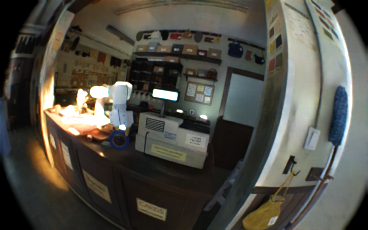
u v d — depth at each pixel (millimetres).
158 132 625
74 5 426
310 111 281
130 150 644
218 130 2250
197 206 486
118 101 528
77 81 3179
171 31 2292
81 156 600
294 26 231
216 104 2421
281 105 314
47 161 856
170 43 2364
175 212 518
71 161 663
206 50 2061
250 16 1267
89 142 566
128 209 593
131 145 707
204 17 1668
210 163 699
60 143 677
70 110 941
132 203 568
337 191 159
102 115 1013
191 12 1569
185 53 2138
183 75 2439
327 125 264
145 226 605
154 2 1243
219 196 1155
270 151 330
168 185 450
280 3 222
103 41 2860
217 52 2030
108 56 4350
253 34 1760
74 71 2793
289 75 280
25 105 950
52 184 623
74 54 2573
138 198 545
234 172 1130
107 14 1428
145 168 520
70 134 551
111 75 5129
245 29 1697
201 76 2172
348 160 157
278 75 346
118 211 609
